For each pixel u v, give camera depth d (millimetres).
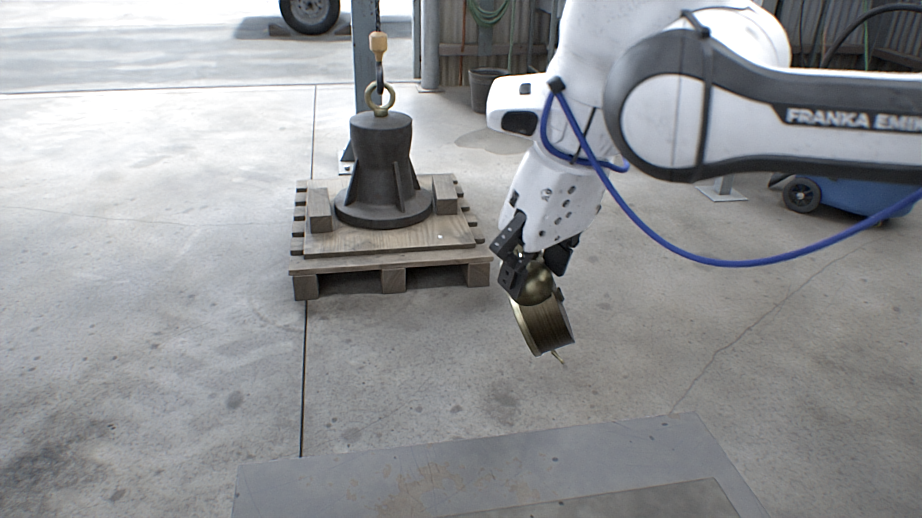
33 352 1917
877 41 5098
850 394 1854
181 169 3228
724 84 384
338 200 2481
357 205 2425
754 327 2144
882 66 5184
